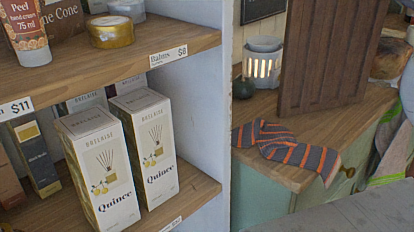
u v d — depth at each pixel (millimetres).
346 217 566
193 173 687
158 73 664
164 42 443
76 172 491
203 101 593
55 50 428
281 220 564
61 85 342
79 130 451
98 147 462
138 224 574
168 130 552
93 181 480
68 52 419
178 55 442
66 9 456
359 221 557
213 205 721
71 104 560
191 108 629
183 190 644
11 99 312
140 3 523
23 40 362
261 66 871
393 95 855
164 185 600
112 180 504
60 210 608
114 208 531
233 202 775
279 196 645
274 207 671
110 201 519
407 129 916
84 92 364
